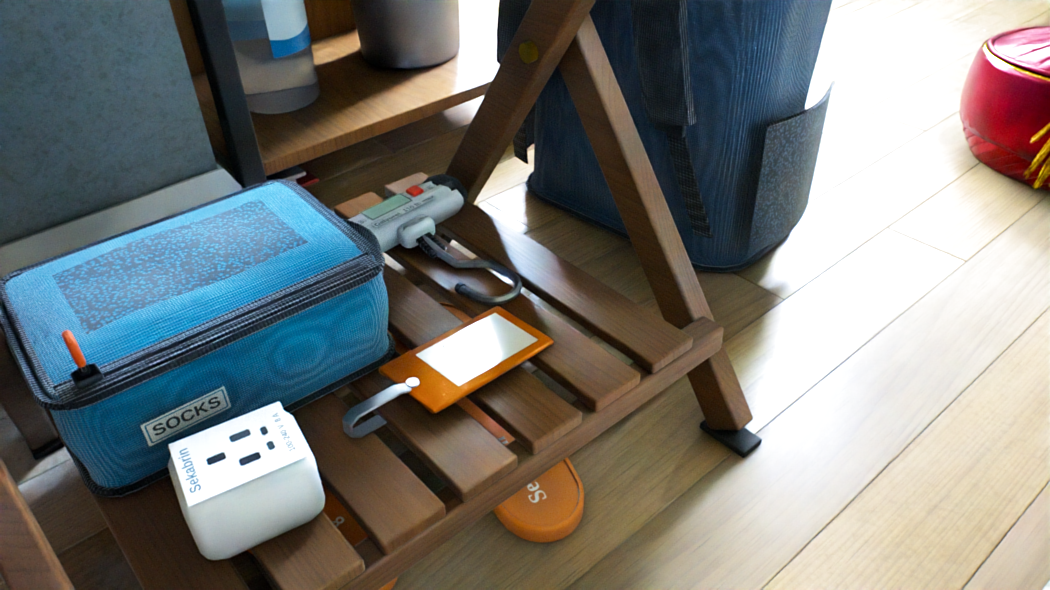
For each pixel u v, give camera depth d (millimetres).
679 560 533
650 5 626
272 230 512
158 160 703
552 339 543
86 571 540
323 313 479
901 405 638
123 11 633
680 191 764
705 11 664
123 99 662
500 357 524
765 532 548
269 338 462
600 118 565
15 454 625
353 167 979
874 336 705
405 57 973
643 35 641
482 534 554
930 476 582
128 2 632
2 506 358
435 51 980
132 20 640
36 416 565
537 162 888
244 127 774
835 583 516
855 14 1353
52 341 435
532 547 544
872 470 587
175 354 429
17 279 487
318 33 1076
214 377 449
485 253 635
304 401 499
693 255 788
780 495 572
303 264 485
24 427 570
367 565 424
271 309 457
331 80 968
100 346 430
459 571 531
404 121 897
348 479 458
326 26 1079
